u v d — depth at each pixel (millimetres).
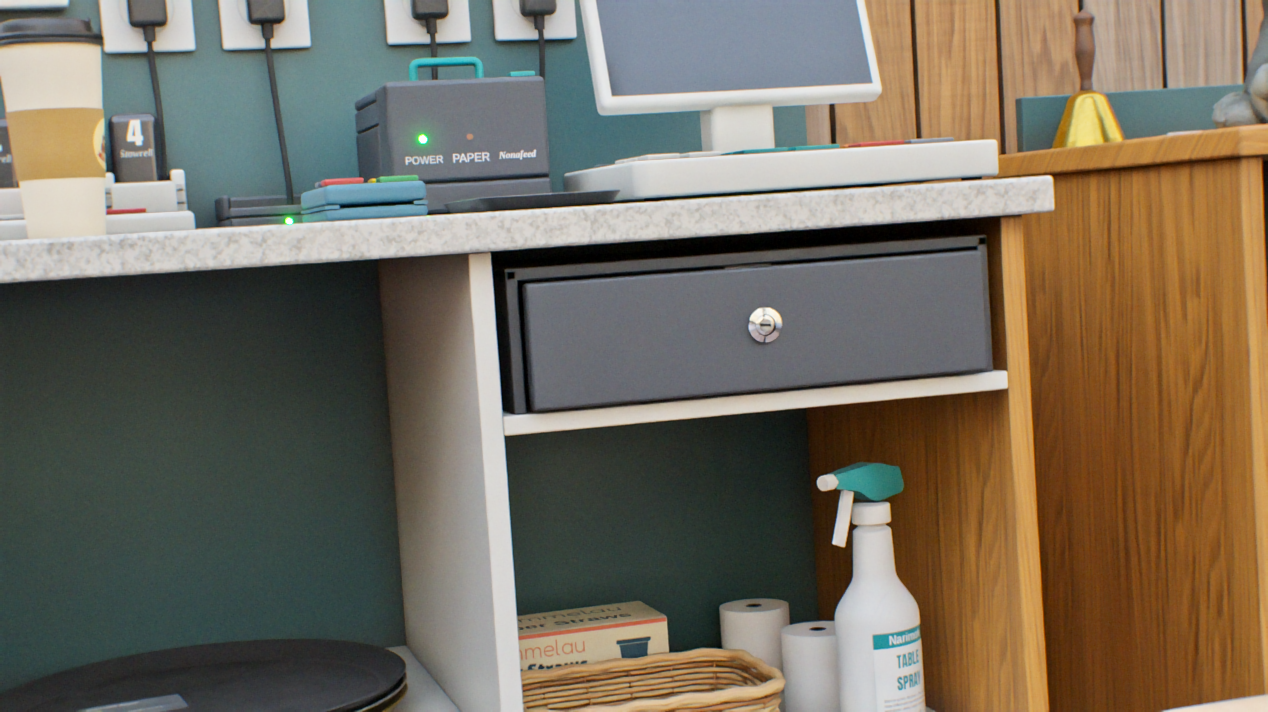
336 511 1959
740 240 2058
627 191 1574
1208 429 1744
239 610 1939
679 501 2056
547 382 1504
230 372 1924
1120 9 2189
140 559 1911
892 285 1577
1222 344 1712
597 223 1499
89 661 1904
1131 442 1872
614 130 2014
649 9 1761
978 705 1735
